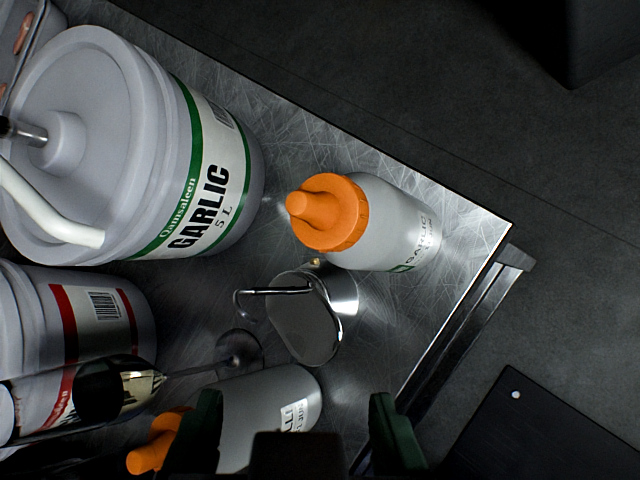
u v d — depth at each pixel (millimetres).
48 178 429
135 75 376
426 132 1382
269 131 546
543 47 1180
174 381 575
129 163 368
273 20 1711
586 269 1146
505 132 1274
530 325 1192
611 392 1094
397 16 1470
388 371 446
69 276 545
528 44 1271
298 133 526
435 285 434
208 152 442
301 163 520
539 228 1207
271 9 1721
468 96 1334
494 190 1271
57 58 443
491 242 414
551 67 1236
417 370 441
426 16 1423
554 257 1183
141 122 366
